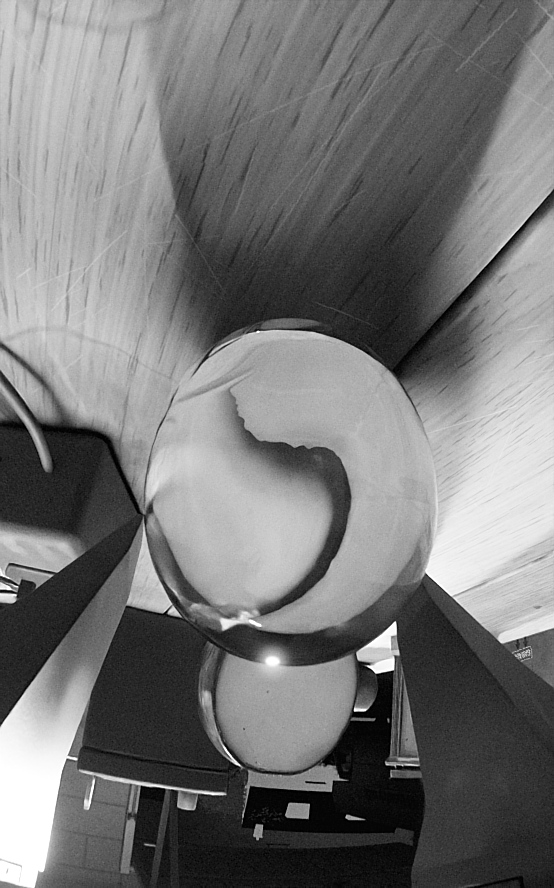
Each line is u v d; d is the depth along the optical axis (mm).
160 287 118
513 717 69
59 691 66
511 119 72
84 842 2047
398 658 390
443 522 212
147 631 401
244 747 265
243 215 99
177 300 122
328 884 2015
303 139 83
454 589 289
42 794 65
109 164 89
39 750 61
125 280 117
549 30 56
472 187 86
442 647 93
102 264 113
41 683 58
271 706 286
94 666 86
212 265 112
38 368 149
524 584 275
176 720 368
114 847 2096
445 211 92
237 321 126
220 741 257
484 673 79
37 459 167
